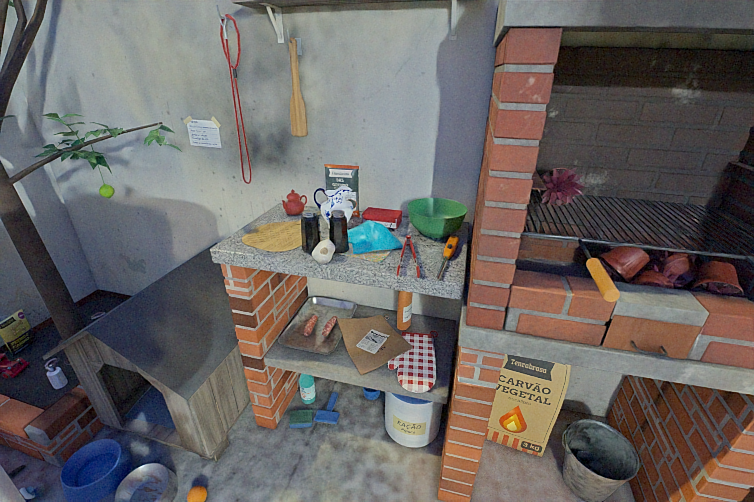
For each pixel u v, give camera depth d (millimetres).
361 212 1396
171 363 1132
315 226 1041
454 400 1009
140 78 1408
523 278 842
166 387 1174
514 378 1265
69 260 1902
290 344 1375
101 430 1464
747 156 944
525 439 1367
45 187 1742
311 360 1301
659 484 1104
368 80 1193
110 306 1983
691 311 727
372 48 1147
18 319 1616
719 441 887
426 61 1123
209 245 1701
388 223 1252
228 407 1389
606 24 556
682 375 781
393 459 1374
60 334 1622
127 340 1108
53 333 1767
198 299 1354
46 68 1504
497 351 883
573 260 1180
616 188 1087
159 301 1261
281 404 1528
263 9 1178
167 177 1589
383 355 1306
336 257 1060
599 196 1086
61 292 1548
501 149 689
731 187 990
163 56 1342
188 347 1200
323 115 1285
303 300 1620
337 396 1627
